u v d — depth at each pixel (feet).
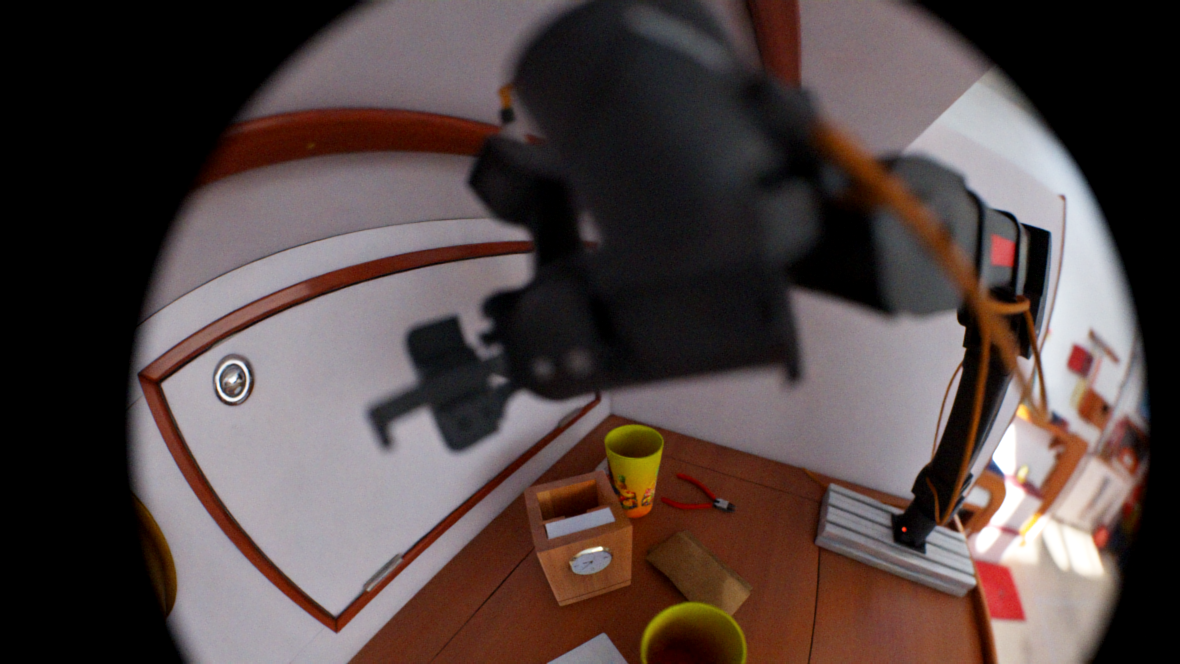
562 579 0.919
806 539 1.310
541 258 0.330
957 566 0.853
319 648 0.467
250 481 0.324
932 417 1.203
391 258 0.591
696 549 1.212
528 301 0.327
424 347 0.336
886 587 0.994
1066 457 1.664
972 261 0.204
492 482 1.299
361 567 0.697
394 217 0.537
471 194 0.669
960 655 0.552
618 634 0.944
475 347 0.381
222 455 0.238
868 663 0.713
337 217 0.367
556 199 0.305
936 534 1.057
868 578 1.059
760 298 0.188
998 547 2.809
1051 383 1.729
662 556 1.175
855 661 0.738
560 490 1.043
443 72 0.193
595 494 1.125
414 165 0.405
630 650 0.890
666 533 1.375
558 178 0.279
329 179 0.251
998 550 2.819
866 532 1.154
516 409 1.357
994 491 2.014
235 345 0.242
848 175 0.183
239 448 0.291
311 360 0.473
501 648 0.840
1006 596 2.173
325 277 0.427
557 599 0.983
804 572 1.147
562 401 0.448
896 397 1.289
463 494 1.155
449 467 1.058
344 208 0.361
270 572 0.348
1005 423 0.899
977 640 0.561
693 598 1.021
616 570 1.018
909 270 0.170
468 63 0.200
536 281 0.340
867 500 1.340
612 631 0.954
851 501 1.343
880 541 1.112
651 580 1.156
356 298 0.549
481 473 1.237
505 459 1.368
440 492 1.033
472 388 0.376
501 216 0.288
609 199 0.167
